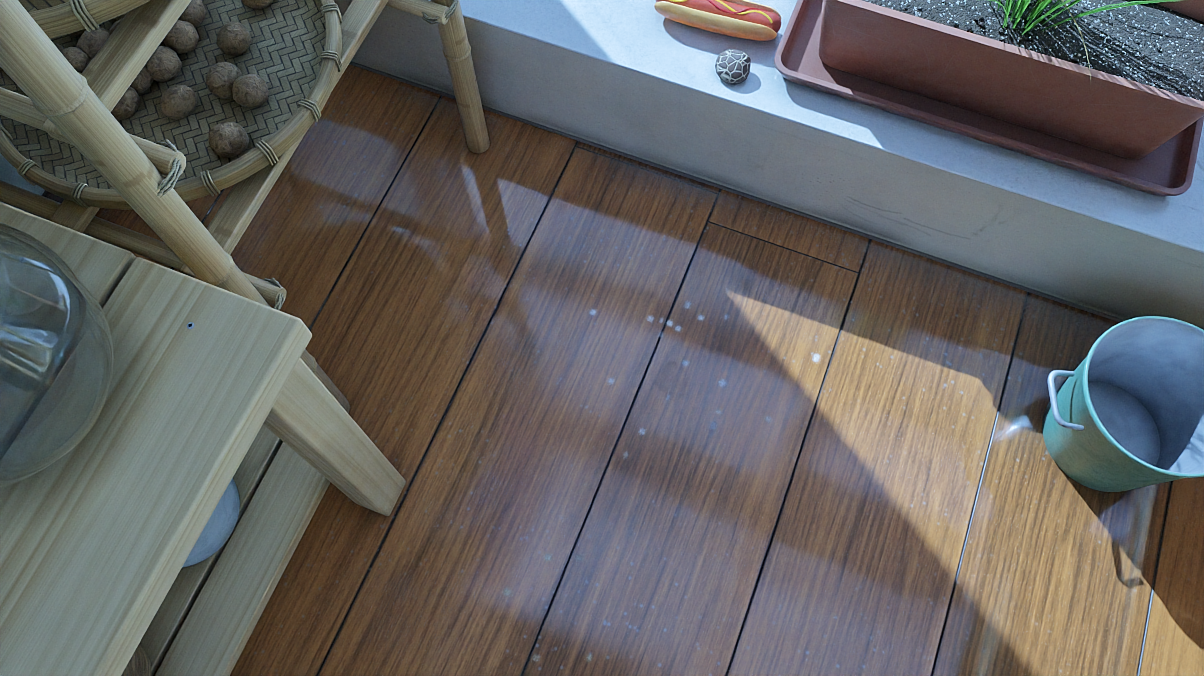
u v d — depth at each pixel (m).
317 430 0.785
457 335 1.142
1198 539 1.042
